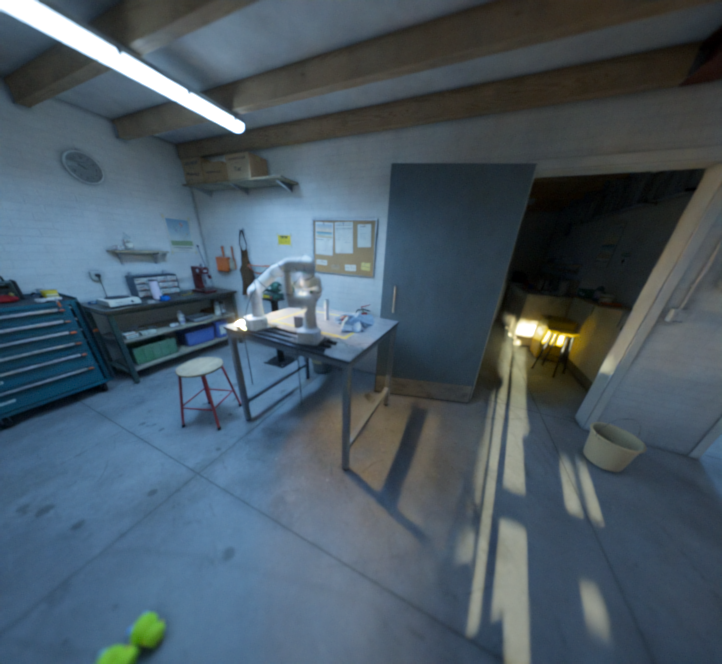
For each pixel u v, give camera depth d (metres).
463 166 1.589
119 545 1.132
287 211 2.506
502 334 4.452
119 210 2.391
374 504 1.369
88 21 1.217
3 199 1.795
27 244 1.931
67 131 2.004
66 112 1.981
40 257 2.003
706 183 1.396
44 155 1.923
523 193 1.598
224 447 1.701
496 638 0.911
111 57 1.153
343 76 1.343
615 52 1.248
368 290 2.445
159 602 0.960
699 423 1.731
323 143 2.113
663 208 2.131
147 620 0.868
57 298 1.852
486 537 1.236
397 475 1.553
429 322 2.058
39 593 0.968
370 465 1.616
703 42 1.160
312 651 0.861
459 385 2.261
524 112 1.535
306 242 2.545
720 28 1.085
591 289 2.836
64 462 1.531
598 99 1.393
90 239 2.247
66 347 1.925
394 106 1.750
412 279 1.935
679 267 1.490
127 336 2.301
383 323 1.852
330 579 1.051
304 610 0.958
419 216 1.746
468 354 2.122
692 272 1.483
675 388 1.717
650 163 1.395
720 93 1.223
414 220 1.762
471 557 1.151
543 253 5.064
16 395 1.743
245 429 1.875
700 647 0.913
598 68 1.311
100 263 2.340
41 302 1.786
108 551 1.108
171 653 0.843
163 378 2.510
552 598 1.026
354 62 1.299
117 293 2.500
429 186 1.663
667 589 1.072
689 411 1.730
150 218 2.632
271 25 1.190
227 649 0.857
